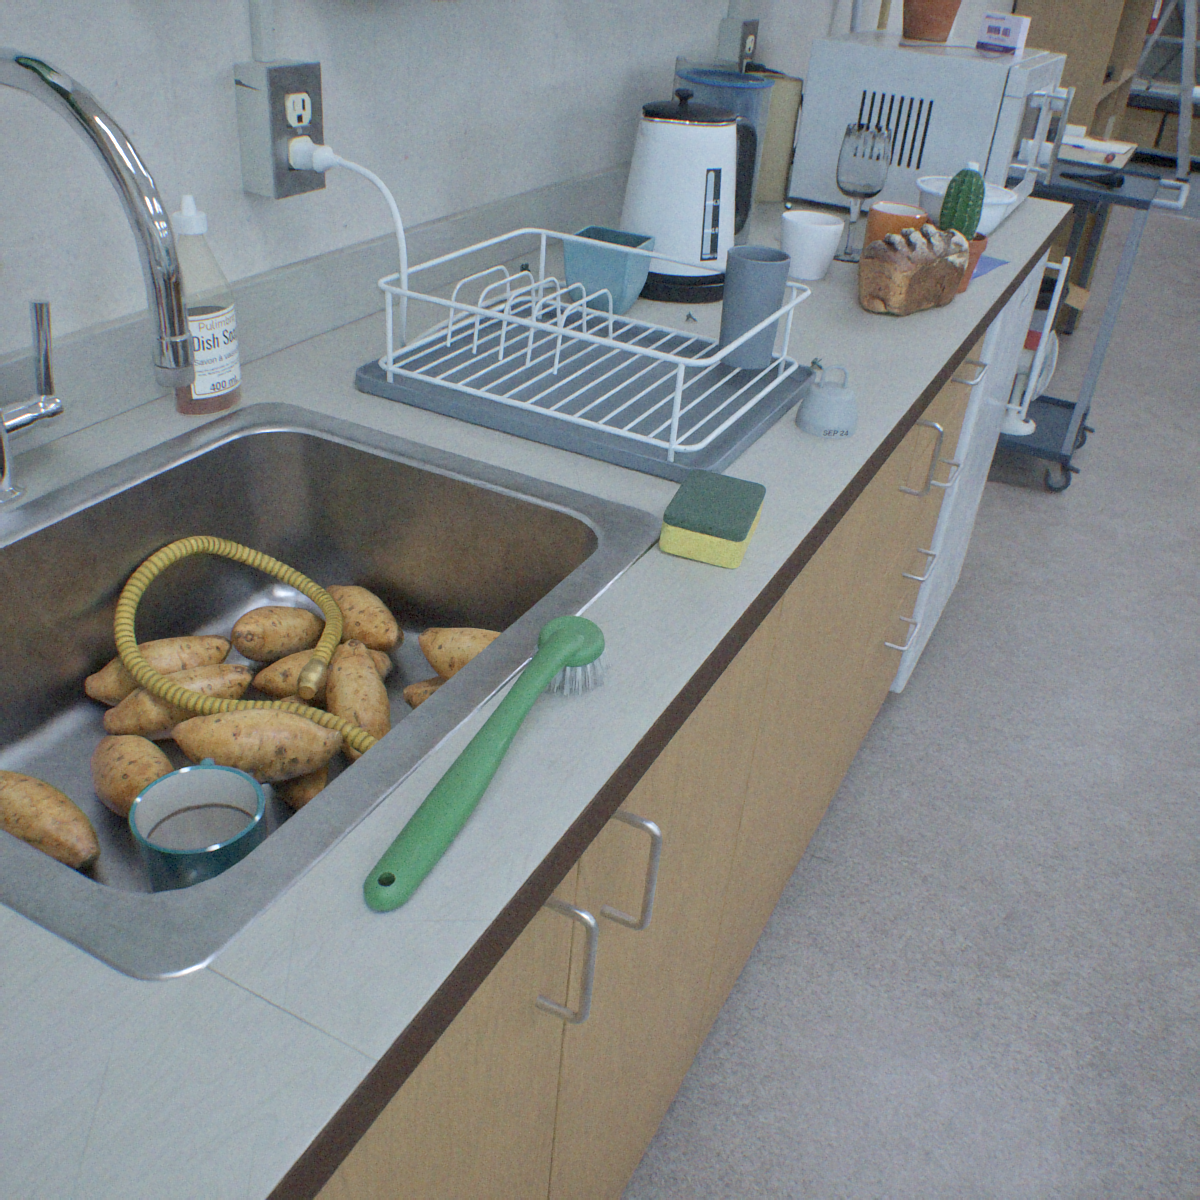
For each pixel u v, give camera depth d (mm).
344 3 1127
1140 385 4087
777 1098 1488
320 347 1195
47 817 750
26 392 916
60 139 891
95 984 496
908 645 1849
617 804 667
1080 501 3177
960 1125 1472
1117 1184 1414
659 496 955
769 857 1450
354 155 1213
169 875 678
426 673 999
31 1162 424
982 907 1812
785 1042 1564
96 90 906
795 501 967
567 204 1629
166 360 694
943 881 1856
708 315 1395
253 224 1111
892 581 1700
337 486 1024
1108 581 2786
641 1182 1373
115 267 979
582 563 842
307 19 1089
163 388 1049
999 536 2949
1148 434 3671
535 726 677
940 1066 1549
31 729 869
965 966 1704
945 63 1773
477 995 644
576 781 638
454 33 1301
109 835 803
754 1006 1613
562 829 604
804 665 1252
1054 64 1960
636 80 1739
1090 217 4361
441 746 655
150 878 689
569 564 937
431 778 630
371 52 1186
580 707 697
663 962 1068
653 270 1423
